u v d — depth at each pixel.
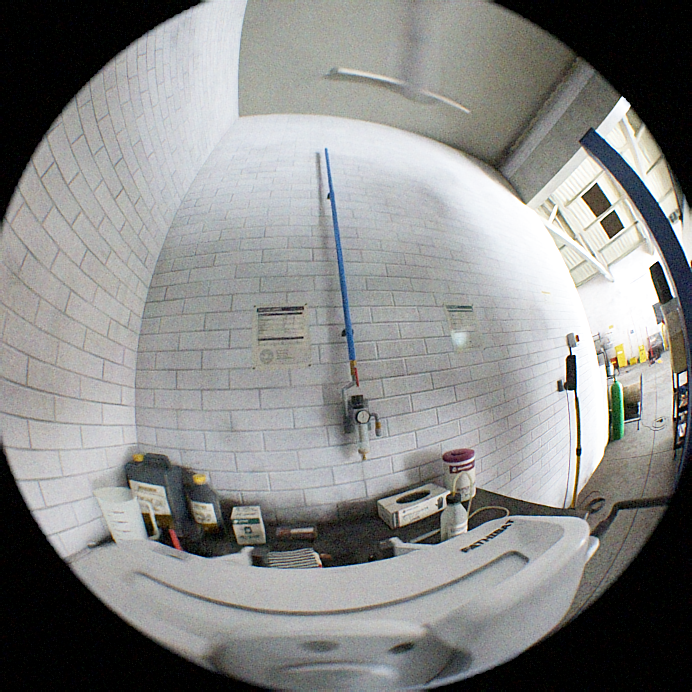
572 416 1.034
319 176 1.148
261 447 0.664
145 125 0.335
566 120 0.720
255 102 1.260
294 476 0.654
